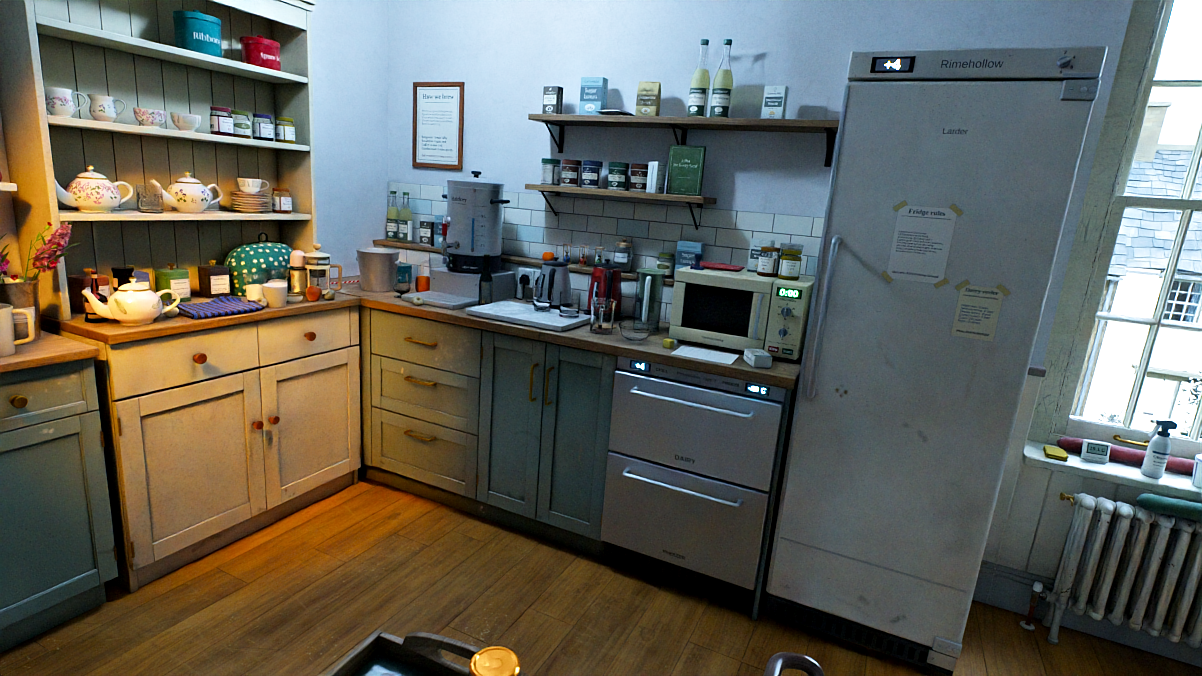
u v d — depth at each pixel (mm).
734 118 2372
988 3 2126
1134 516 2075
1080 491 2225
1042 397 2376
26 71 1827
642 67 2686
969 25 2160
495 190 2776
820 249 1895
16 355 1711
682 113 2645
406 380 2677
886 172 1783
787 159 2495
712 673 1941
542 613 2157
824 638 2140
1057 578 2245
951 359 1794
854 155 1812
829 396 1961
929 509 1891
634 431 2257
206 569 2248
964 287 1748
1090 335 2295
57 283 1959
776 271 2254
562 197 2953
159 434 2075
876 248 1829
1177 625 2046
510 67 2963
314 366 2590
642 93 2580
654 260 2806
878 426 1913
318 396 2644
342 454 2821
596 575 2392
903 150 1755
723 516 2163
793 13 2393
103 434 1990
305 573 2269
